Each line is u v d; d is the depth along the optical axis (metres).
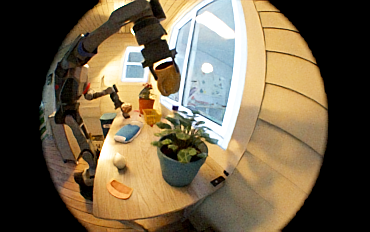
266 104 0.201
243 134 0.276
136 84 1.774
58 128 0.387
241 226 0.178
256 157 0.230
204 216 0.426
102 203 0.126
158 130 0.693
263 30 0.122
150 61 0.233
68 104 0.271
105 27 0.093
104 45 0.998
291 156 0.117
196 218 0.503
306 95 0.071
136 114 0.949
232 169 0.306
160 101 1.150
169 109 0.856
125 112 0.891
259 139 0.225
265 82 0.194
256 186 0.202
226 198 0.310
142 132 0.620
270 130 0.193
